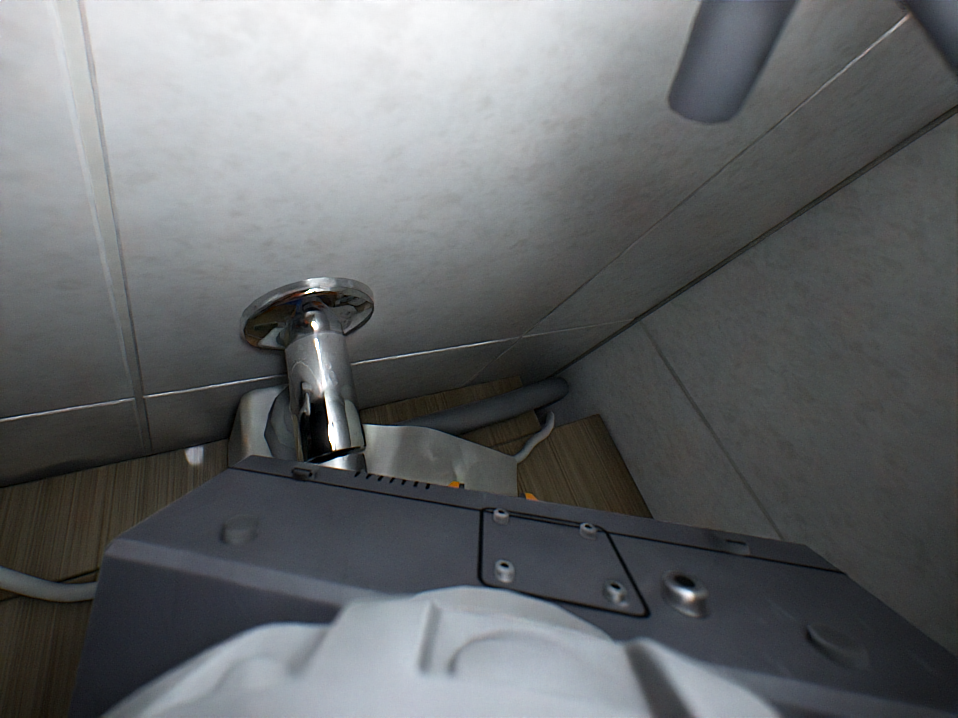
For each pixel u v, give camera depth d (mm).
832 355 279
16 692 196
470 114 127
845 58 165
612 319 376
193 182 115
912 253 250
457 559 71
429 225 167
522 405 380
